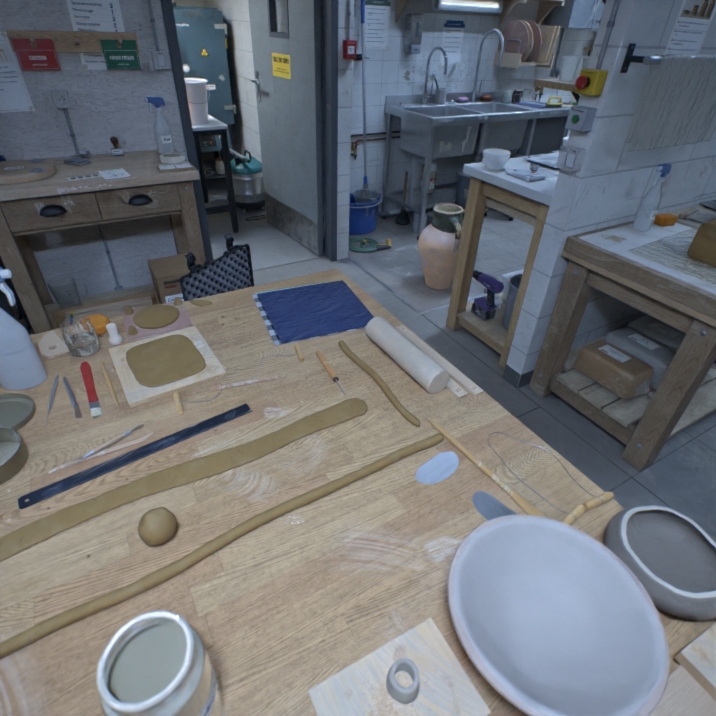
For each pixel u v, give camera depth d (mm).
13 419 889
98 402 927
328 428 898
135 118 2339
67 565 661
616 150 1713
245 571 662
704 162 2061
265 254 3455
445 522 738
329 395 977
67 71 2116
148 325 1135
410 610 626
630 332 2169
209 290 2353
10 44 1966
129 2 2100
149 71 2268
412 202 4294
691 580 660
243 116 4295
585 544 601
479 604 566
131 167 2157
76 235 2479
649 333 2181
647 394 1946
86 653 572
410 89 3701
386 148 3821
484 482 805
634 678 488
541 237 1911
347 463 829
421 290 3074
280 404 949
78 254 2532
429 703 535
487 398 986
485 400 980
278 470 811
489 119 3479
